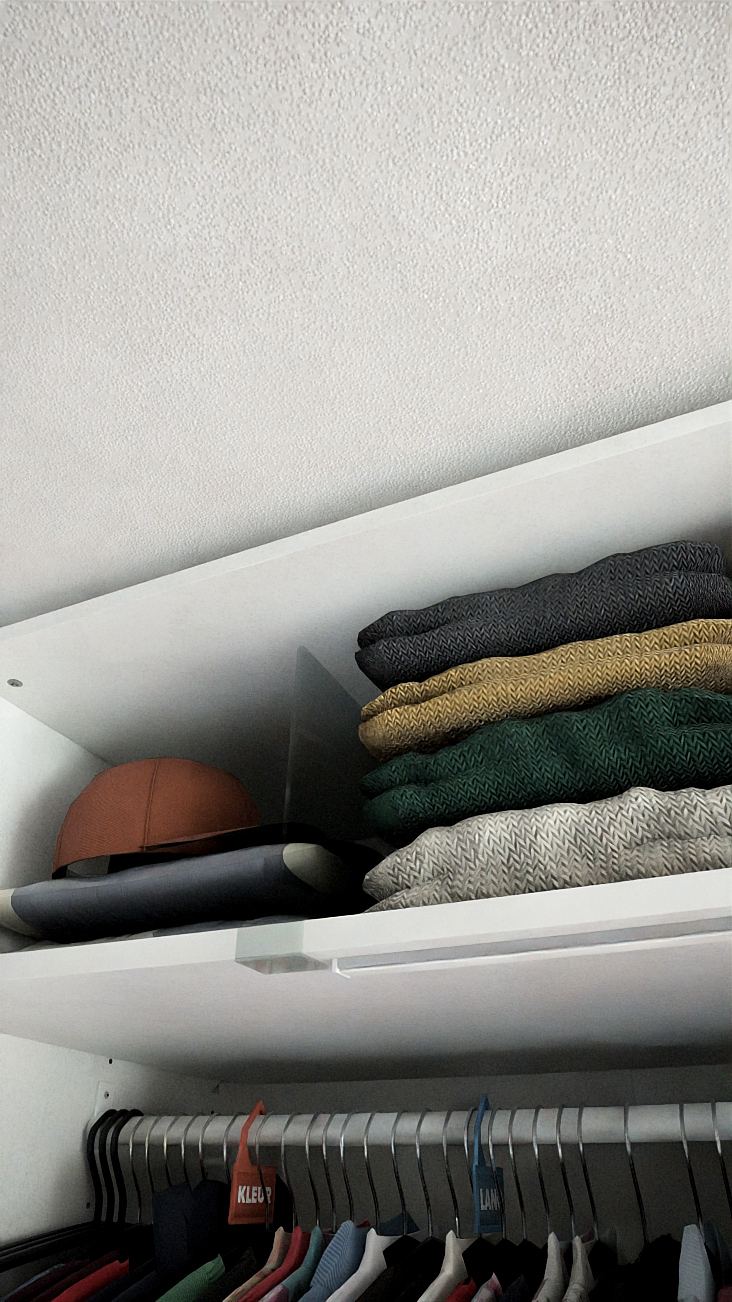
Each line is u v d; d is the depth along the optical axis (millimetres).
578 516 604
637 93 437
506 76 432
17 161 472
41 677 803
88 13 410
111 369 593
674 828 459
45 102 445
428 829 531
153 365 590
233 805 746
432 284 534
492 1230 632
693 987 533
